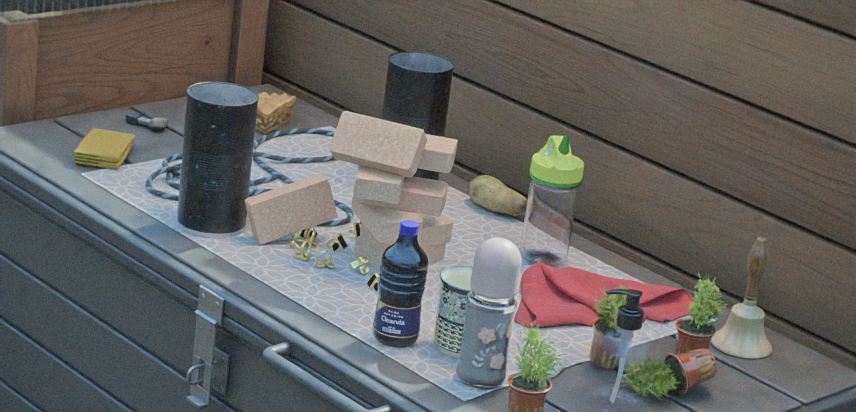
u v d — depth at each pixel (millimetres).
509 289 2522
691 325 2705
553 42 3198
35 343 3184
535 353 2473
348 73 3570
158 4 3444
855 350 2873
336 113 3612
